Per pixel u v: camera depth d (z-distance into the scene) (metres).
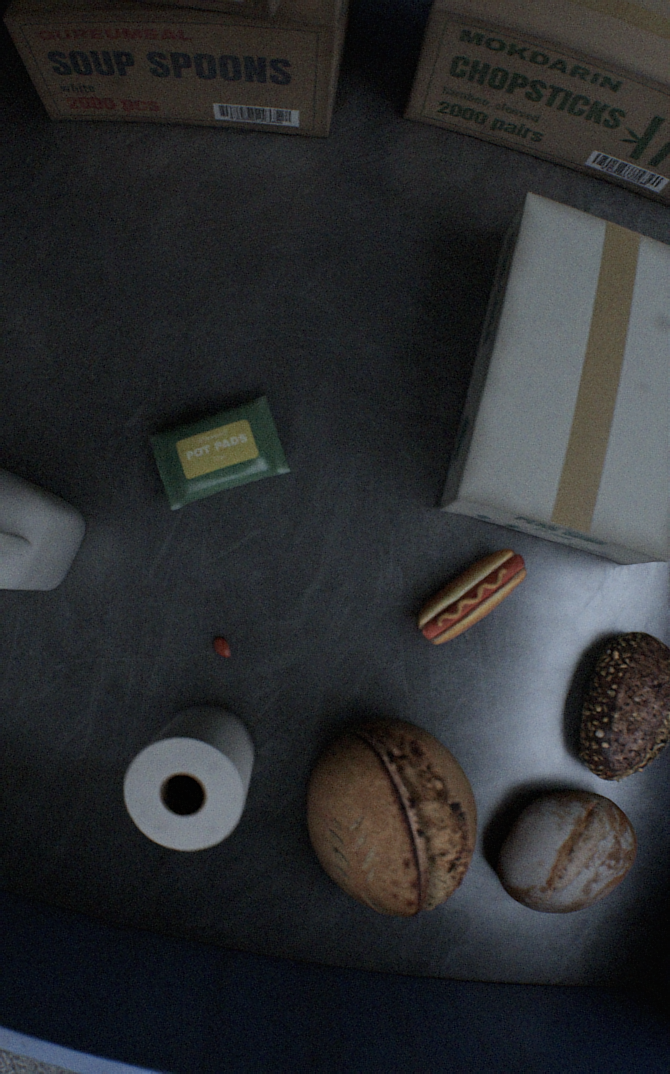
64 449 0.937
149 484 0.937
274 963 0.875
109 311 0.951
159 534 0.934
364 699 0.927
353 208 0.971
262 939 0.902
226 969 0.831
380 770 0.784
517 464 0.822
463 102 0.907
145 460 0.939
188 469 0.899
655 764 0.931
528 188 0.982
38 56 0.800
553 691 0.934
